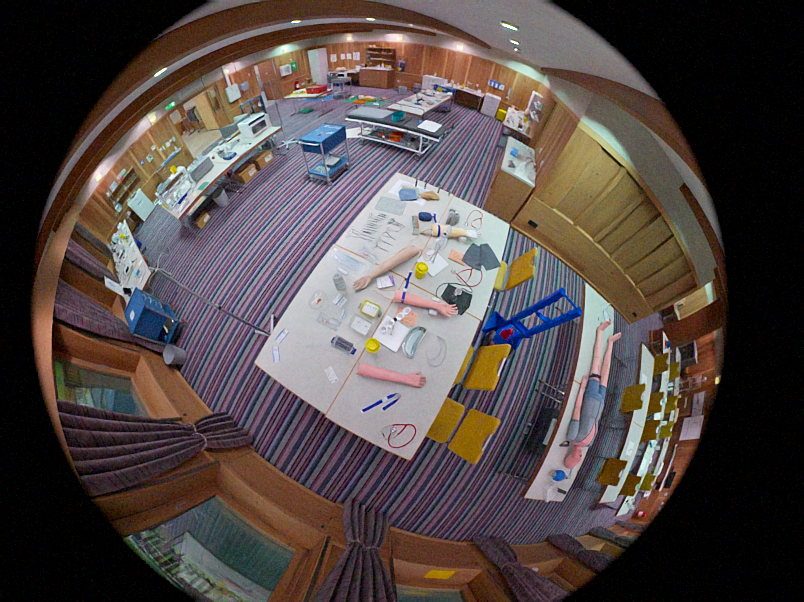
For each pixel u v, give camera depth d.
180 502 0.652
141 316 1.583
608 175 1.256
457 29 1.109
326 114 4.474
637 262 1.647
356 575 0.628
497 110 4.719
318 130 2.575
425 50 3.614
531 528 1.408
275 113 4.832
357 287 1.814
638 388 1.340
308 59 4.595
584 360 1.611
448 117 4.513
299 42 3.510
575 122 1.108
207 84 2.537
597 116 0.774
